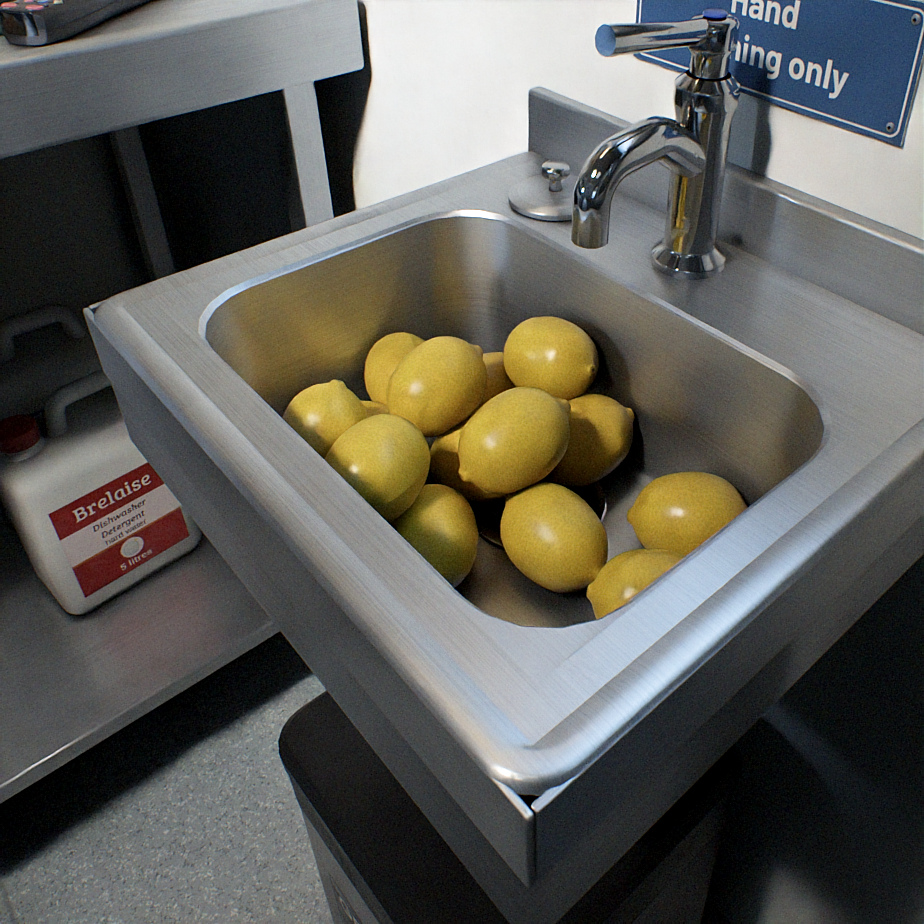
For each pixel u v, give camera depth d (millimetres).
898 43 459
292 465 412
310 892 1103
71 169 1364
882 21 461
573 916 612
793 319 516
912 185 488
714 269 551
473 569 526
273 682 1337
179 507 1182
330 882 792
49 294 1424
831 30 484
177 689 1084
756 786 836
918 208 490
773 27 510
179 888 1104
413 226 610
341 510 389
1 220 1328
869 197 510
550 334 560
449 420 538
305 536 375
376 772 693
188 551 1227
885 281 508
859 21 470
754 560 370
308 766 696
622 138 471
